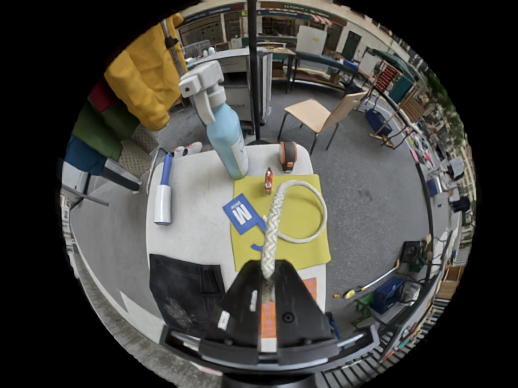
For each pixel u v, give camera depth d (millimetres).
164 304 176
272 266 88
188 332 160
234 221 276
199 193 295
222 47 1724
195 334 165
